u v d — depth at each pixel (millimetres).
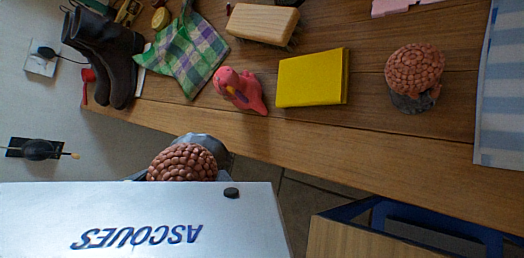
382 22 344
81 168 1182
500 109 248
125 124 1318
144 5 892
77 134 1147
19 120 987
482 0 282
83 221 67
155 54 738
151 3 795
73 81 1104
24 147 975
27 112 1001
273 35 404
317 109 380
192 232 63
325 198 1225
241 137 467
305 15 431
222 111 516
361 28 362
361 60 352
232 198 84
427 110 291
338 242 358
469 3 289
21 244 58
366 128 330
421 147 287
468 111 268
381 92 327
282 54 445
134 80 777
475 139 259
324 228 374
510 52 253
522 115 239
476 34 278
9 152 975
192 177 152
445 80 286
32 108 1011
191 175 152
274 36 403
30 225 65
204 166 161
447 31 295
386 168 305
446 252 306
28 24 968
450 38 292
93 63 805
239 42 525
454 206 260
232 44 539
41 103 1030
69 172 1146
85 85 1039
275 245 59
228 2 569
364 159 323
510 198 238
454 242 724
